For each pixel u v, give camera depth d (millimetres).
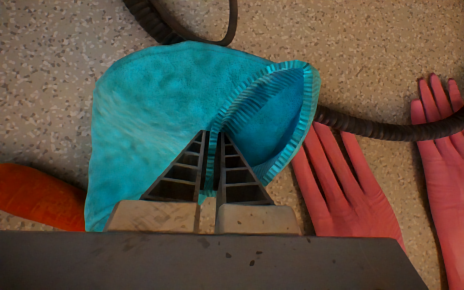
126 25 200
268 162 116
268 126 125
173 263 51
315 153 214
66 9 192
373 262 58
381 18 250
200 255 53
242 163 106
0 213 173
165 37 190
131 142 159
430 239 239
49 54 187
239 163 109
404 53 252
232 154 116
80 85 189
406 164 241
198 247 55
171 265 50
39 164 180
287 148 100
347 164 228
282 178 215
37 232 52
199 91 129
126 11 201
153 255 52
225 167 108
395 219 220
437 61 259
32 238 51
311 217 207
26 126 180
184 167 96
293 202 215
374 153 235
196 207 75
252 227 72
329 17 238
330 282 53
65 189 167
